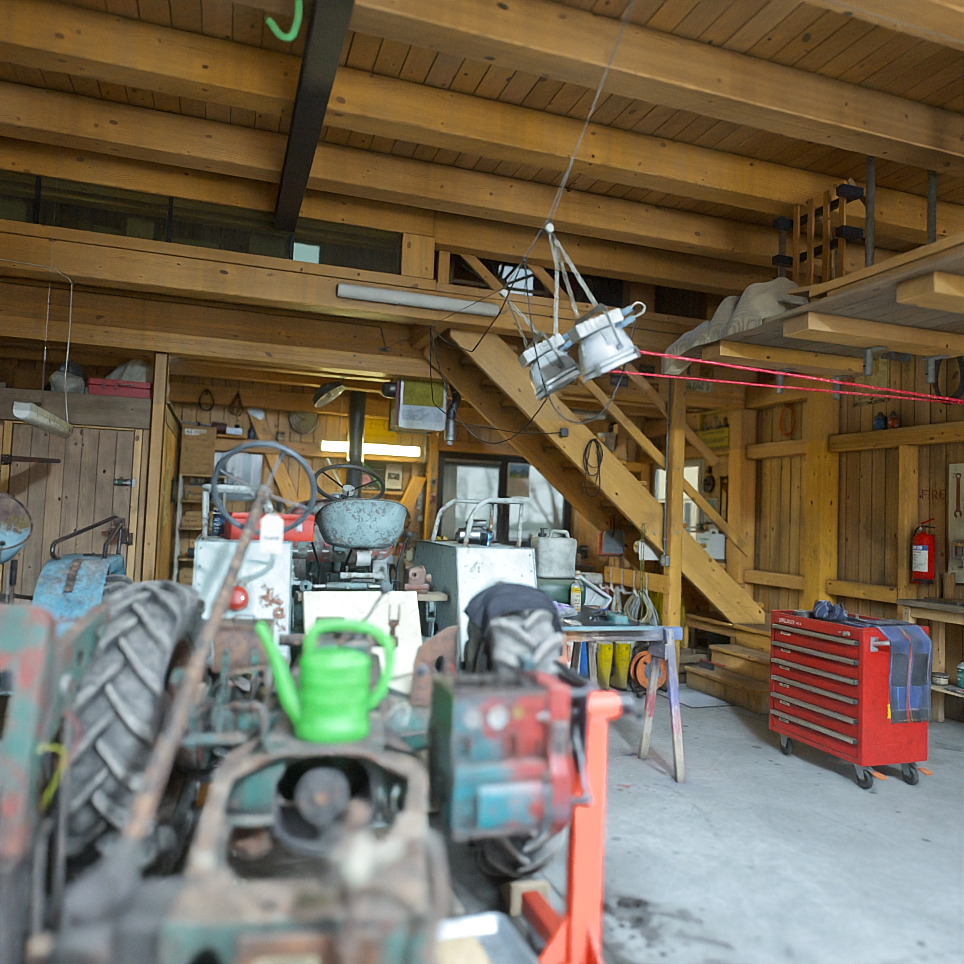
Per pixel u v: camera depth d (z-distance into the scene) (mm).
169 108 4543
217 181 5320
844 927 2691
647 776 4213
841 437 6808
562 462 7239
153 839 2558
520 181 5304
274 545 2939
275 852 3108
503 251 6053
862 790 4120
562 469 7236
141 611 2642
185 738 2280
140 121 4525
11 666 1874
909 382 6323
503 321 5975
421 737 2961
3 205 5917
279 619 3714
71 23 3623
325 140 4864
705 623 7231
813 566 6959
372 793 2172
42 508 5965
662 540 6609
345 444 8709
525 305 6040
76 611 3593
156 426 6246
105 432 6127
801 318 4124
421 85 4174
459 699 1917
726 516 8268
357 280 5622
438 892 1290
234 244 8614
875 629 4154
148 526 6200
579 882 2091
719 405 7963
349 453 8459
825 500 6929
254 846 2083
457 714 1918
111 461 6134
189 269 5241
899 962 2485
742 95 3787
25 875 1994
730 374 8020
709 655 6795
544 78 4086
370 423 9039
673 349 5193
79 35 3632
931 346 4352
